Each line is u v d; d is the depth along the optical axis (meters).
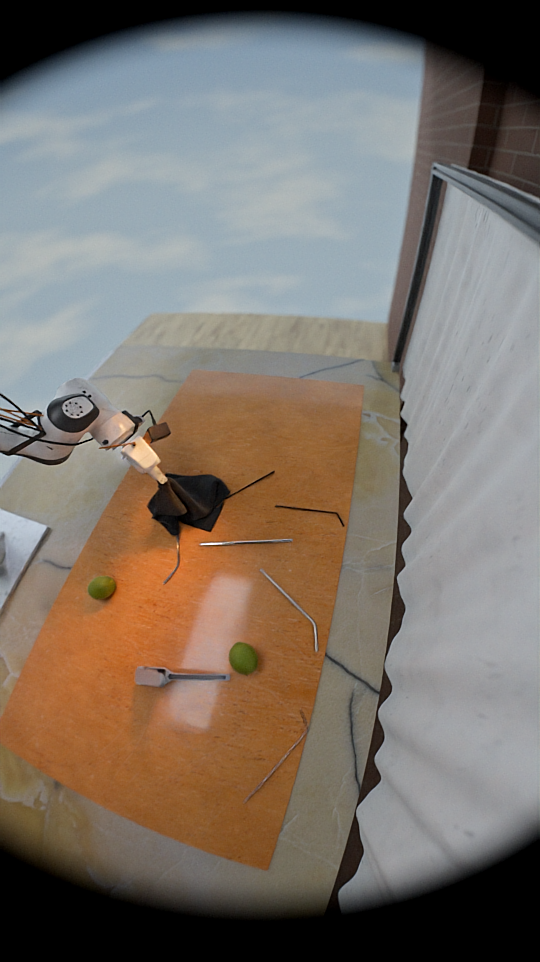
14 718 0.552
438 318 0.697
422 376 0.837
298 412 1.059
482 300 0.437
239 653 0.586
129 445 0.628
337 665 0.605
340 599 0.690
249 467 0.939
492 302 0.409
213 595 0.720
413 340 1.023
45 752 0.509
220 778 0.483
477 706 0.269
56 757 0.504
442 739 0.288
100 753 0.515
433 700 0.374
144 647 0.656
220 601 0.710
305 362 1.232
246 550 0.783
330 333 2.733
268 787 0.467
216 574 0.751
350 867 0.624
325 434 0.989
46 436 0.573
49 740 0.527
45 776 0.478
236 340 2.794
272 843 0.398
